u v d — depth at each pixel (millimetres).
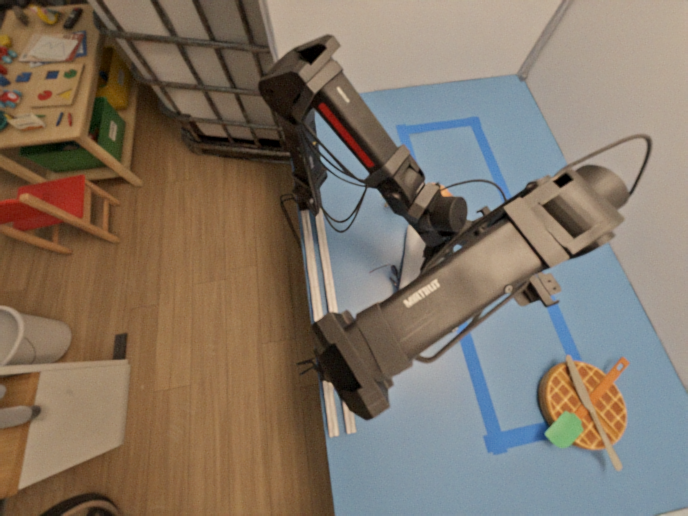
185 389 1342
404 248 760
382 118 912
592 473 592
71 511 936
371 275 733
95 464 1237
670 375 660
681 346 645
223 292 1503
